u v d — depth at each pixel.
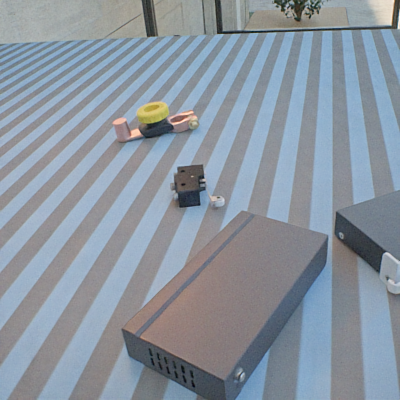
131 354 0.287
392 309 0.304
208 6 3.615
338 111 0.585
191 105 0.648
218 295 0.292
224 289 0.296
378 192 0.422
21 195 0.478
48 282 0.359
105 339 0.306
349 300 0.315
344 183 0.440
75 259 0.380
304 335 0.293
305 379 0.266
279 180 0.456
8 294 0.351
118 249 0.386
